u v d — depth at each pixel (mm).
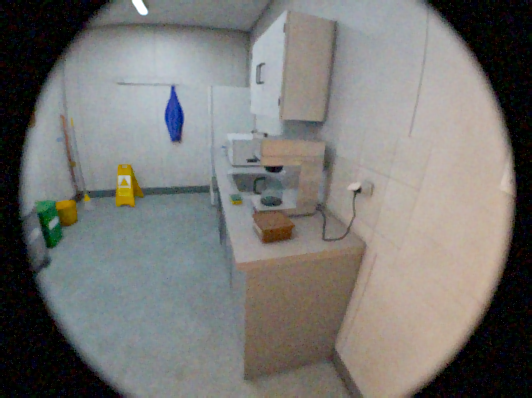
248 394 1102
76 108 2823
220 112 2846
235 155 2108
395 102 802
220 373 1203
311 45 1119
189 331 1450
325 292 1054
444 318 624
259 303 953
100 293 1646
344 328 1187
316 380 1191
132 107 3063
